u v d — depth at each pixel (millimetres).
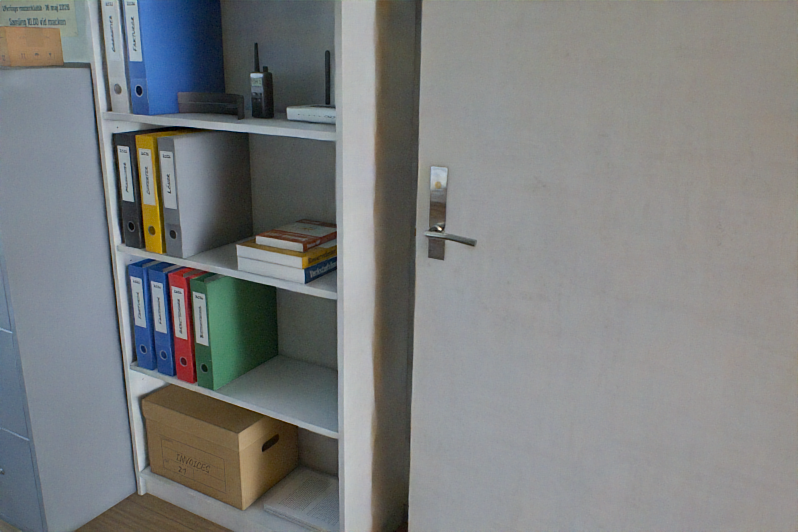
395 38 1640
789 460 1287
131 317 2089
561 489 1559
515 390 1559
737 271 1254
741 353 1285
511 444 1600
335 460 2195
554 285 1447
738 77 1178
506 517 1658
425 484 1766
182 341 1970
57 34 1912
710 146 1227
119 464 2185
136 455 2202
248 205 2078
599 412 1464
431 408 1696
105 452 2129
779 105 1156
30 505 2007
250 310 2037
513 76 1383
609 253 1369
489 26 1383
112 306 2062
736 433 1326
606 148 1322
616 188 1331
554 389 1507
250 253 1761
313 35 1841
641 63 1253
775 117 1164
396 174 1750
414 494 1794
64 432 1988
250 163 2060
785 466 1294
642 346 1380
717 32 1178
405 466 2100
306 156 1952
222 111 1885
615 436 1459
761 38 1146
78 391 2007
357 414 1778
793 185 1174
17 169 1741
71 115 1845
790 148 1163
